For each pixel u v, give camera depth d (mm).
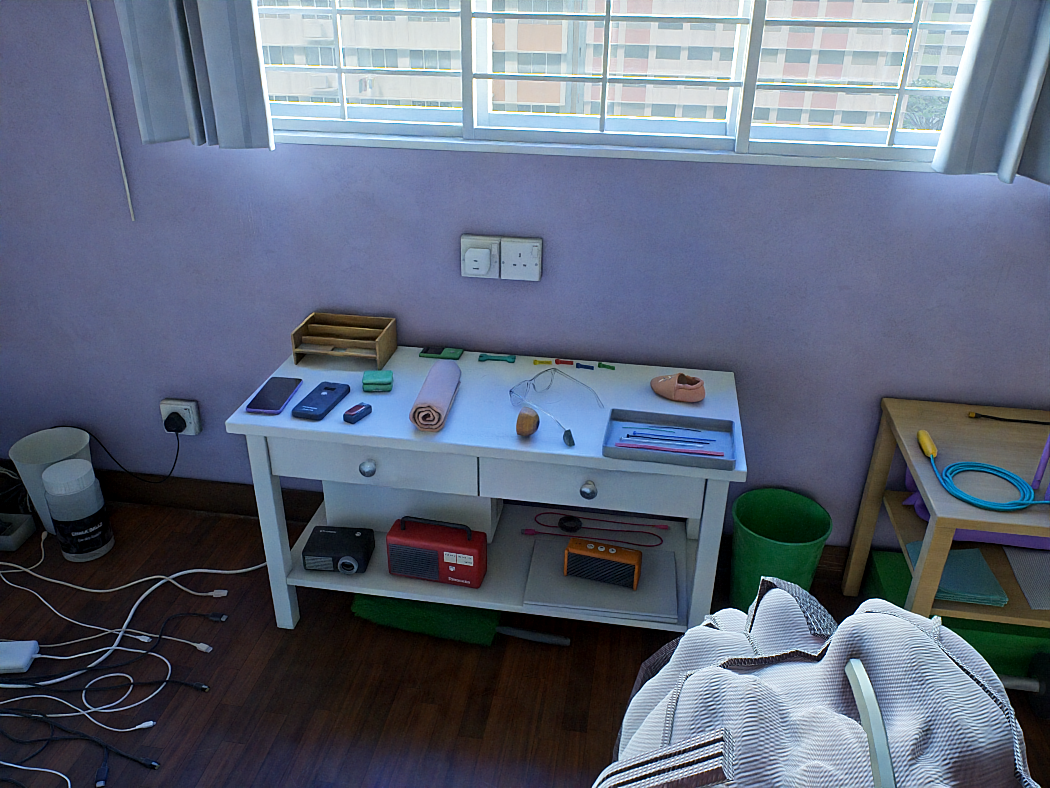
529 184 1757
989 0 1400
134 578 2054
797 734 316
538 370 1856
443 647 1860
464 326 1933
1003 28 1425
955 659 348
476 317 1917
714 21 1588
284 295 1972
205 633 1890
